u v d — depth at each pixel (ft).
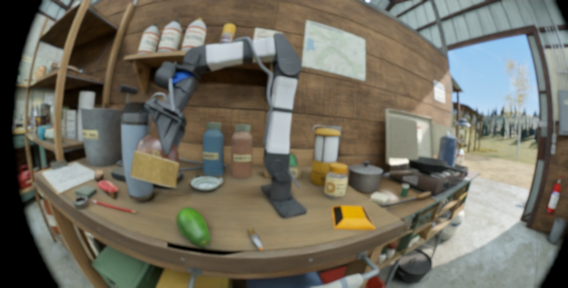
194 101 2.255
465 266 1.745
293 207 1.283
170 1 1.864
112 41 1.501
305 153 2.739
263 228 0.990
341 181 1.519
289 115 1.374
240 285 1.915
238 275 0.768
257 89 2.529
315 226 1.068
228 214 1.089
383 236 0.951
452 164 2.379
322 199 1.538
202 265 0.611
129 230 0.509
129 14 1.512
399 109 3.418
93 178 0.715
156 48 1.935
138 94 1.908
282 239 0.894
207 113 2.331
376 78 3.166
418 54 3.612
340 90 2.939
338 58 2.881
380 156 3.321
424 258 2.418
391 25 3.269
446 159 2.465
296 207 1.287
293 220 1.135
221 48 1.142
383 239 0.956
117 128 1.306
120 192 0.812
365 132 3.152
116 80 1.689
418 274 1.963
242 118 2.497
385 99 3.269
